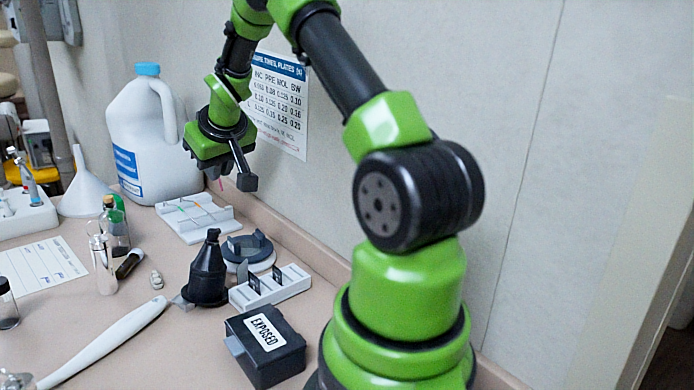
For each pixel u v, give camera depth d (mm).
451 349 346
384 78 529
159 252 750
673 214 335
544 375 458
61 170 1347
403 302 329
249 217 865
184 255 746
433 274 326
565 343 431
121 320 570
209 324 601
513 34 397
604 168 366
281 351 508
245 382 517
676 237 337
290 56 663
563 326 428
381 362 341
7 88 2431
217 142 639
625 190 358
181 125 918
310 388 457
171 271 703
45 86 1242
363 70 358
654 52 322
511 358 485
